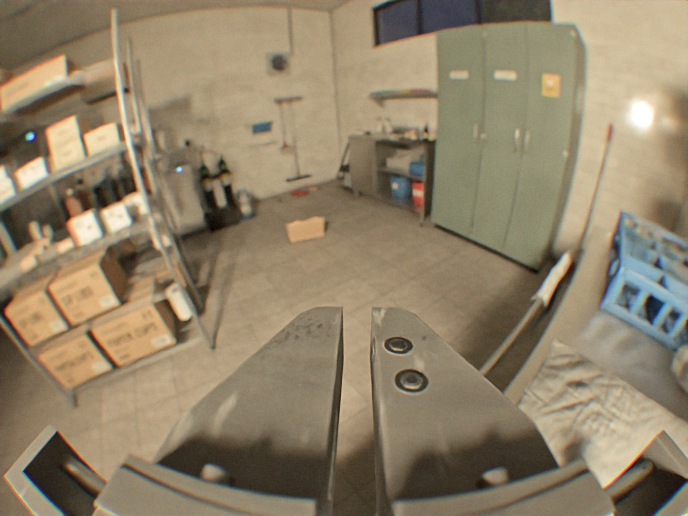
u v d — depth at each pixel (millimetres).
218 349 1434
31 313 657
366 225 2833
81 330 932
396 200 3022
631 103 962
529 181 1615
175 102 2558
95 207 2012
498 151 1737
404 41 2422
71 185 1944
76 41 1260
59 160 613
